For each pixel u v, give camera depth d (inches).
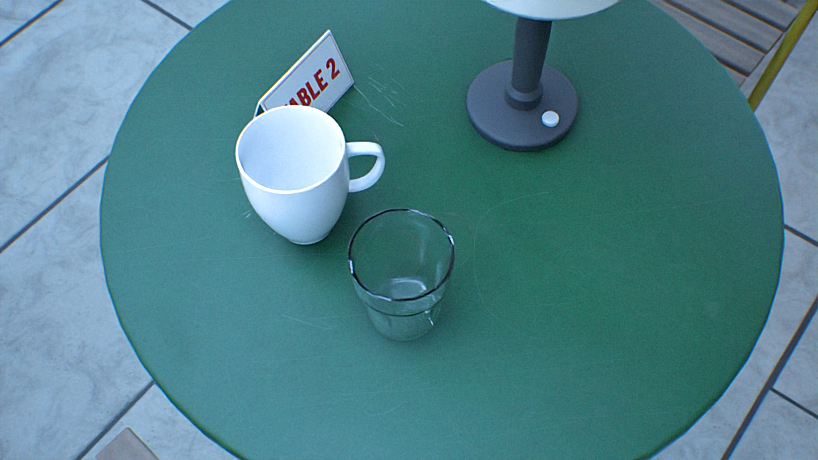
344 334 26.34
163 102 31.17
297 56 32.24
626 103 30.89
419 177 29.33
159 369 25.82
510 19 33.10
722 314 26.54
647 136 30.12
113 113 66.79
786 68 68.42
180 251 27.93
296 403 25.22
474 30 32.82
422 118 30.65
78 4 72.91
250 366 25.84
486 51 32.26
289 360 25.92
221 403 25.25
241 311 26.79
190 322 26.61
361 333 26.35
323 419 24.96
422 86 31.41
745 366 55.47
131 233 28.31
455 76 31.64
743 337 26.14
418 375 25.63
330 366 25.81
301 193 24.16
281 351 26.08
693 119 30.48
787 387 54.68
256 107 31.00
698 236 28.00
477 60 32.03
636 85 31.32
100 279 59.20
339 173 24.74
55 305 58.21
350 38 32.68
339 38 32.69
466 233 28.16
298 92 29.47
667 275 27.27
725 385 25.39
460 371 25.68
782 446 52.69
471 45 32.42
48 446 53.19
